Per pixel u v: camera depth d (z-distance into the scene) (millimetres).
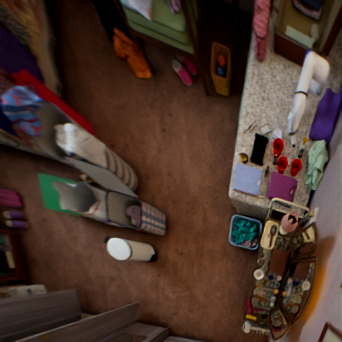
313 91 1018
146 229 1626
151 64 1466
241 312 2355
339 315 638
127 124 1591
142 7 1066
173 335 2408
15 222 1753
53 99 1273
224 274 2152
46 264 1967
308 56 791
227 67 1391
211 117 1615
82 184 1391
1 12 1078
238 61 1496
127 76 1481
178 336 2419
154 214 1661
